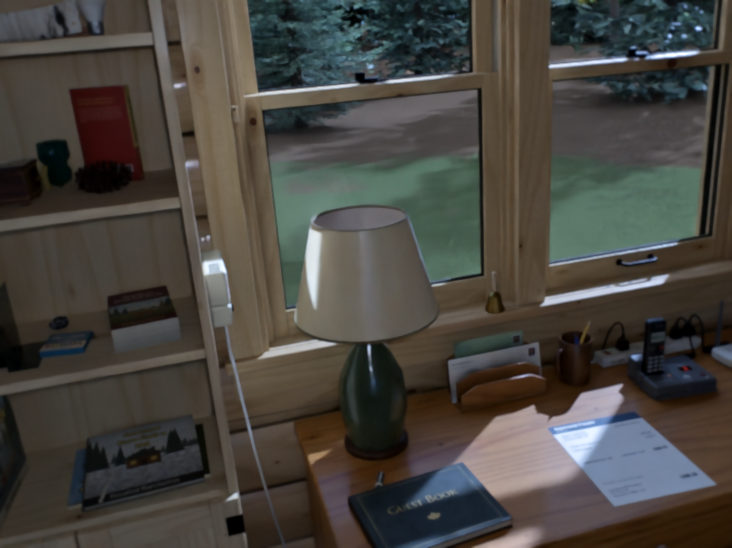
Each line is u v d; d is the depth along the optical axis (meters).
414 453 1.481
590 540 1.225
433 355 1.707
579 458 1.422
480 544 1.210
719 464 1.371
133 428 1.530
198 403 1.577
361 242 1.270
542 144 1.616
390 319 1.289
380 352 1.427
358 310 1.281
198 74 1.354
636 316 1.847
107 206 1.112
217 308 1.279
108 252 1.417
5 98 1.280
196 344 1.253
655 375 1.641
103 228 1.400
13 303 1.396
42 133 1.315
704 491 1.299
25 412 1.472
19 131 1.303
